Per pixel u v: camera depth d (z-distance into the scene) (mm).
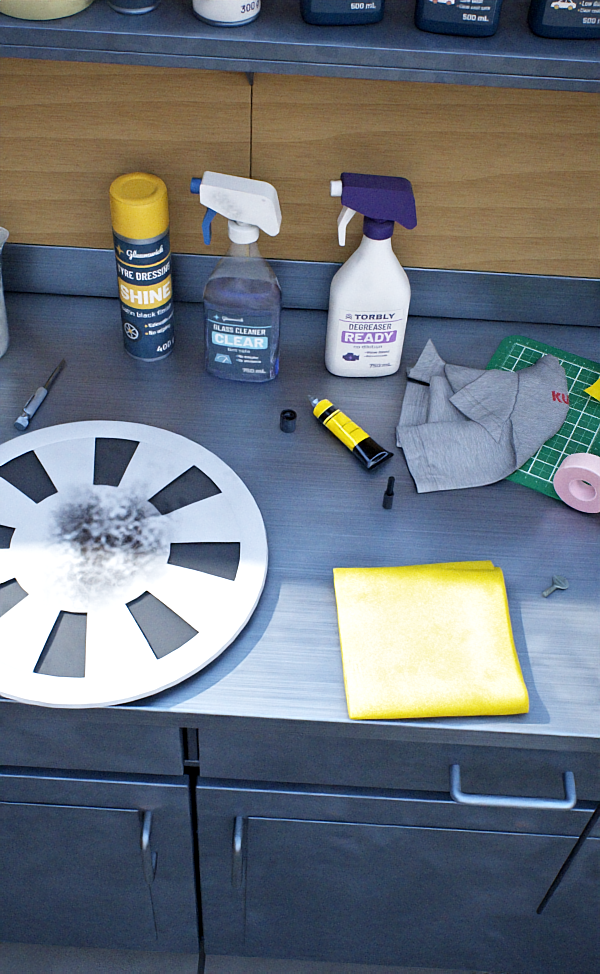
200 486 1279
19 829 1367
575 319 1489
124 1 1071
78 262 1455
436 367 1425
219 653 1144
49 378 1390
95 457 1300
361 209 1243
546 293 1458
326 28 1079
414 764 1199
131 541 1216
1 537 1221
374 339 1370
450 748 1168
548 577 1236
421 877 1423
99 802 1304
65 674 1120
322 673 1149
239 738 1173
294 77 1241
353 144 1302
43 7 1059
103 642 1137
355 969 1817
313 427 1365
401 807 1277
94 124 1297
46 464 1284
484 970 1697
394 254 1312
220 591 1185
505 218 1370
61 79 1256
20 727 1176
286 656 1160
